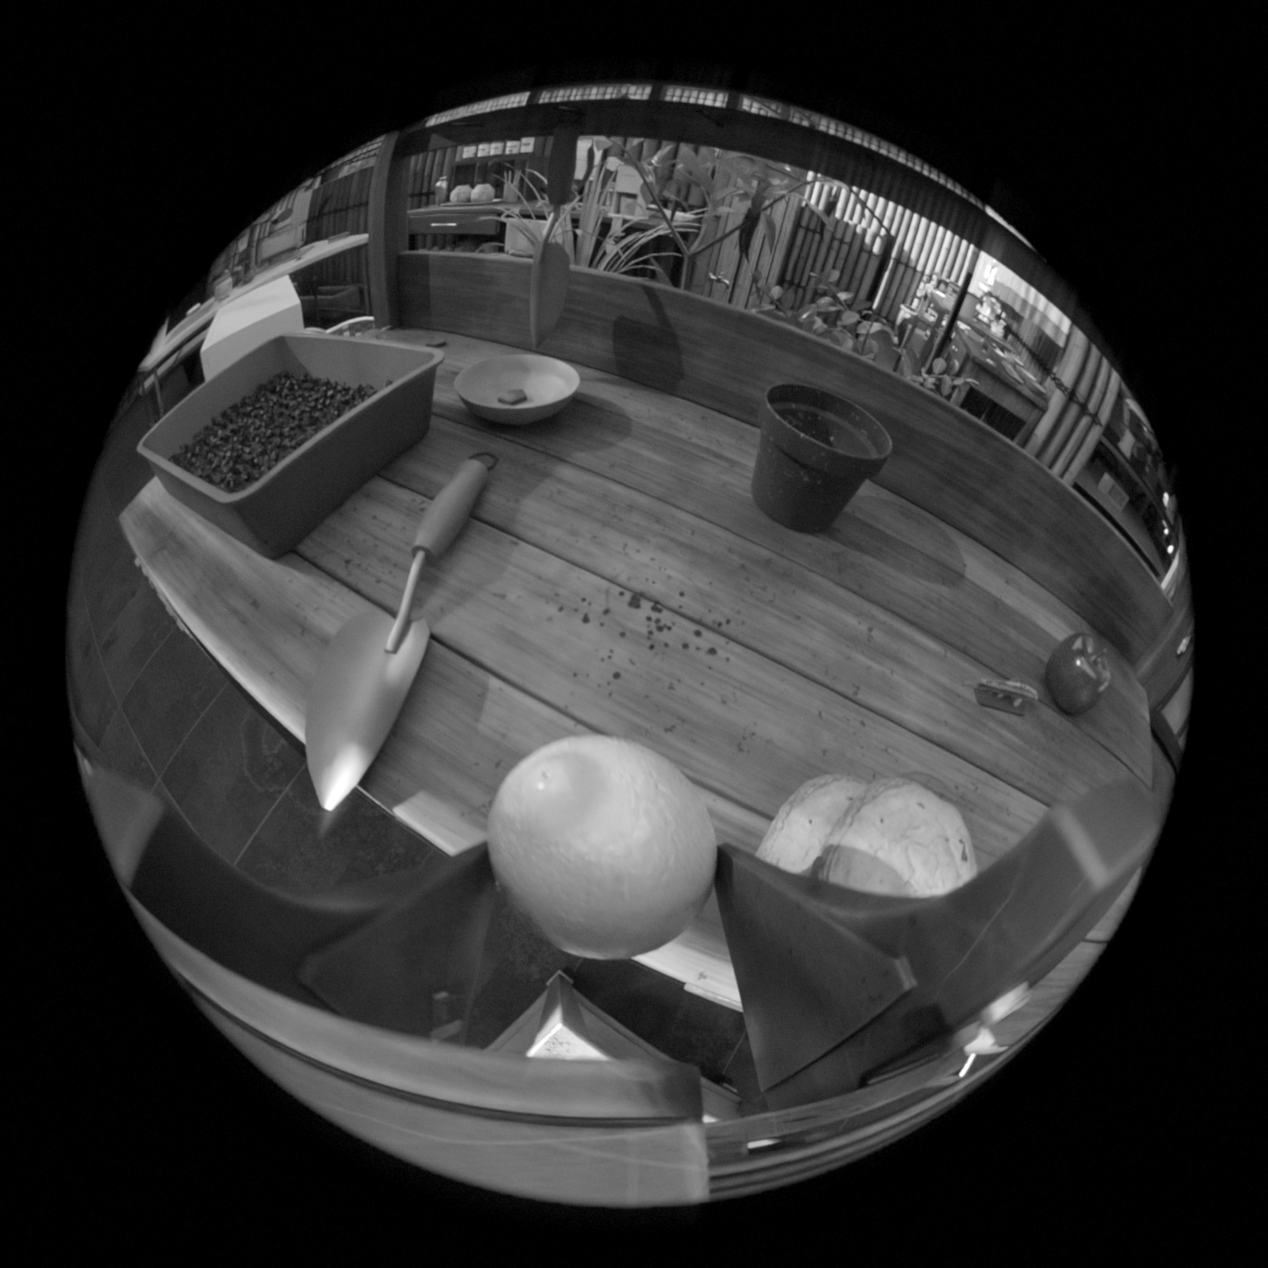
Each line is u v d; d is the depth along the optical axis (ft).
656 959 0.745
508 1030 2.133
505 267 1.629
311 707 0.838
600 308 1.639
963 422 1.319
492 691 0.998
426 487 1.325
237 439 1.208
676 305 1.514
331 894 0.205
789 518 1.389
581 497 1.374
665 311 1.549
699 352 1.621
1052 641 1.366
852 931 0.188
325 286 9.351
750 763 0.983
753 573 1.293
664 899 0.330
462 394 1.501
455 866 0.317
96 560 4.063
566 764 0.338
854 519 1.515
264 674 0.929
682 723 1.016
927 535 1.549
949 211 0.771
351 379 1.459
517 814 0.338
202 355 2.745
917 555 1.469
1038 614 1.433
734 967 0.348
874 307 12.756
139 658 3.535
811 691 1.103
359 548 1.168
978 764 1.048
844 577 1.342
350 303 8.641
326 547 1.156
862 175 0.839
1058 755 1.089
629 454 1.528
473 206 5.564
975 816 0.960
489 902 0.389
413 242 6.284
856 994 0.170
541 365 1.640
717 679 1.088
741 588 1.255
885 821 0.656
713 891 0.827
